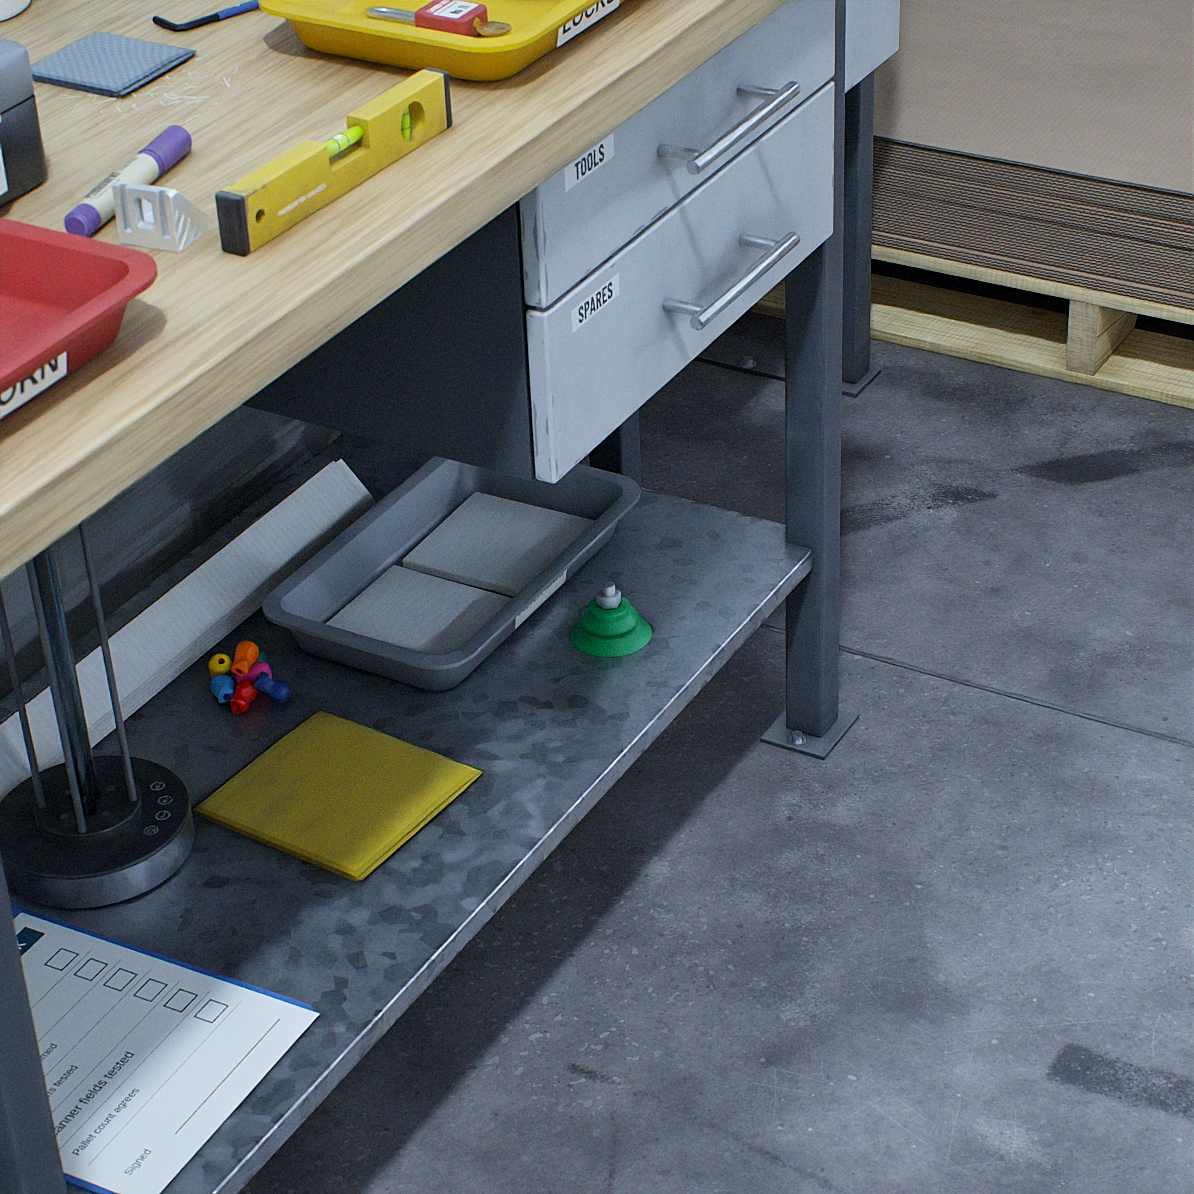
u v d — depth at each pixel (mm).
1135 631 2828
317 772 2291
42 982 2082
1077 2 3591
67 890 2148
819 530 2553
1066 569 2933
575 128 1889
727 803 2608
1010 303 3426
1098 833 2548
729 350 3371
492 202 1815
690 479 3123
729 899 2488
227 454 2767
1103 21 3531
